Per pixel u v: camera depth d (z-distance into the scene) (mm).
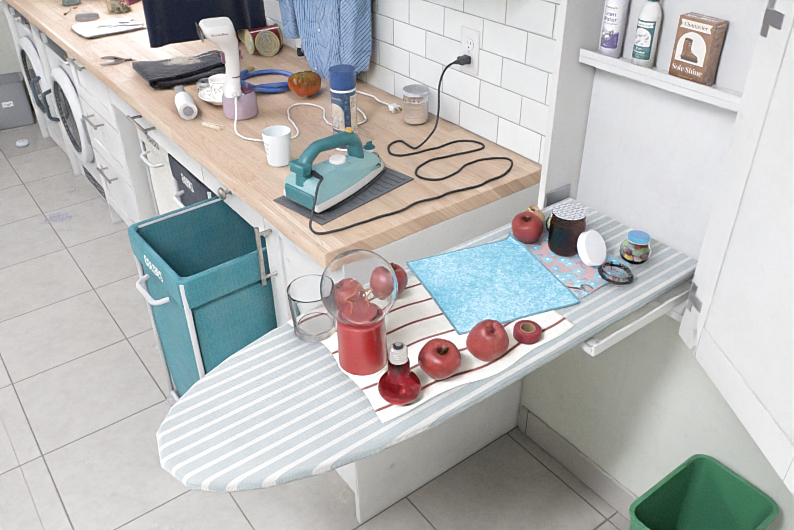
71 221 3414
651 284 1348
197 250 2130
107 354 2594
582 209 1400
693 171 1425
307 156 1533
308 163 1535
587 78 1532
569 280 1358
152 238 2016
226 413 1081
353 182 1621
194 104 2044
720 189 1212
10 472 2145
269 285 1931
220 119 2052
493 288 1339
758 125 1093
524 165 1773
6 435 2270
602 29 1484
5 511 2028
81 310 2819
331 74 1757
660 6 1360
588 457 2037
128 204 3009
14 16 3781
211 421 1068
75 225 3381
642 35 1357
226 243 2186
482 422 2130
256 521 1989
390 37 2104
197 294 1776
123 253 3167
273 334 1238
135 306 2837
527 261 1411
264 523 1983
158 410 2354
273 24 2676
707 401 1614
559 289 1330
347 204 1608
